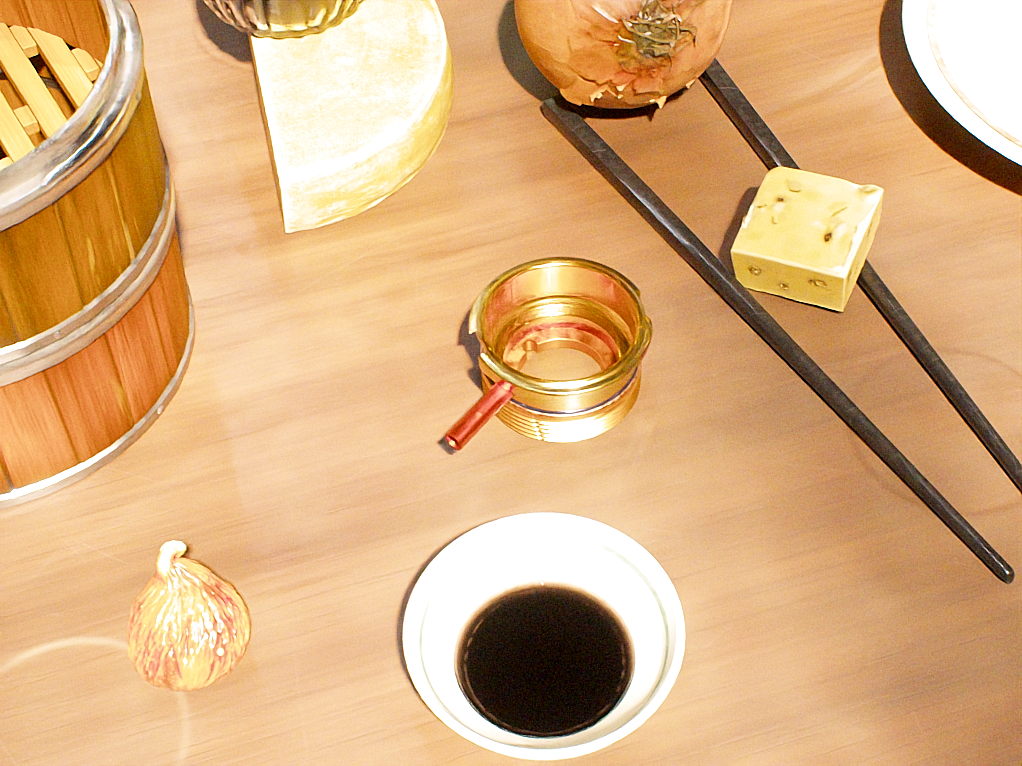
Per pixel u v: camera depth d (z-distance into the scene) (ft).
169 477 1.699
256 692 1.546
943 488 1.673
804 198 1.816
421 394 1.760
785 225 1.799
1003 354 1.778
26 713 1.538
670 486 1.680
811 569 1.616
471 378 1.772
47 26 1.700
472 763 1.497
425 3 2.023
